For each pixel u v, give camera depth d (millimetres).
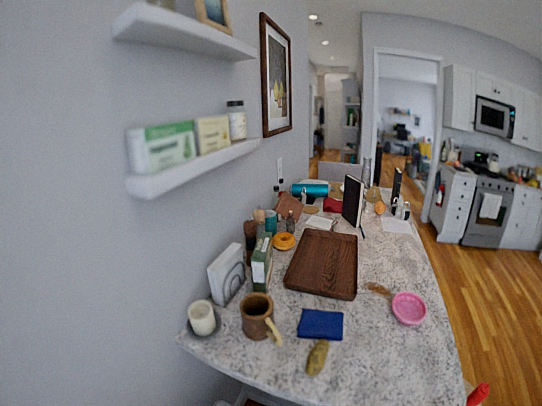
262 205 1023
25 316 147
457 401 238
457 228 2104
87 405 214
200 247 602
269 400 931
